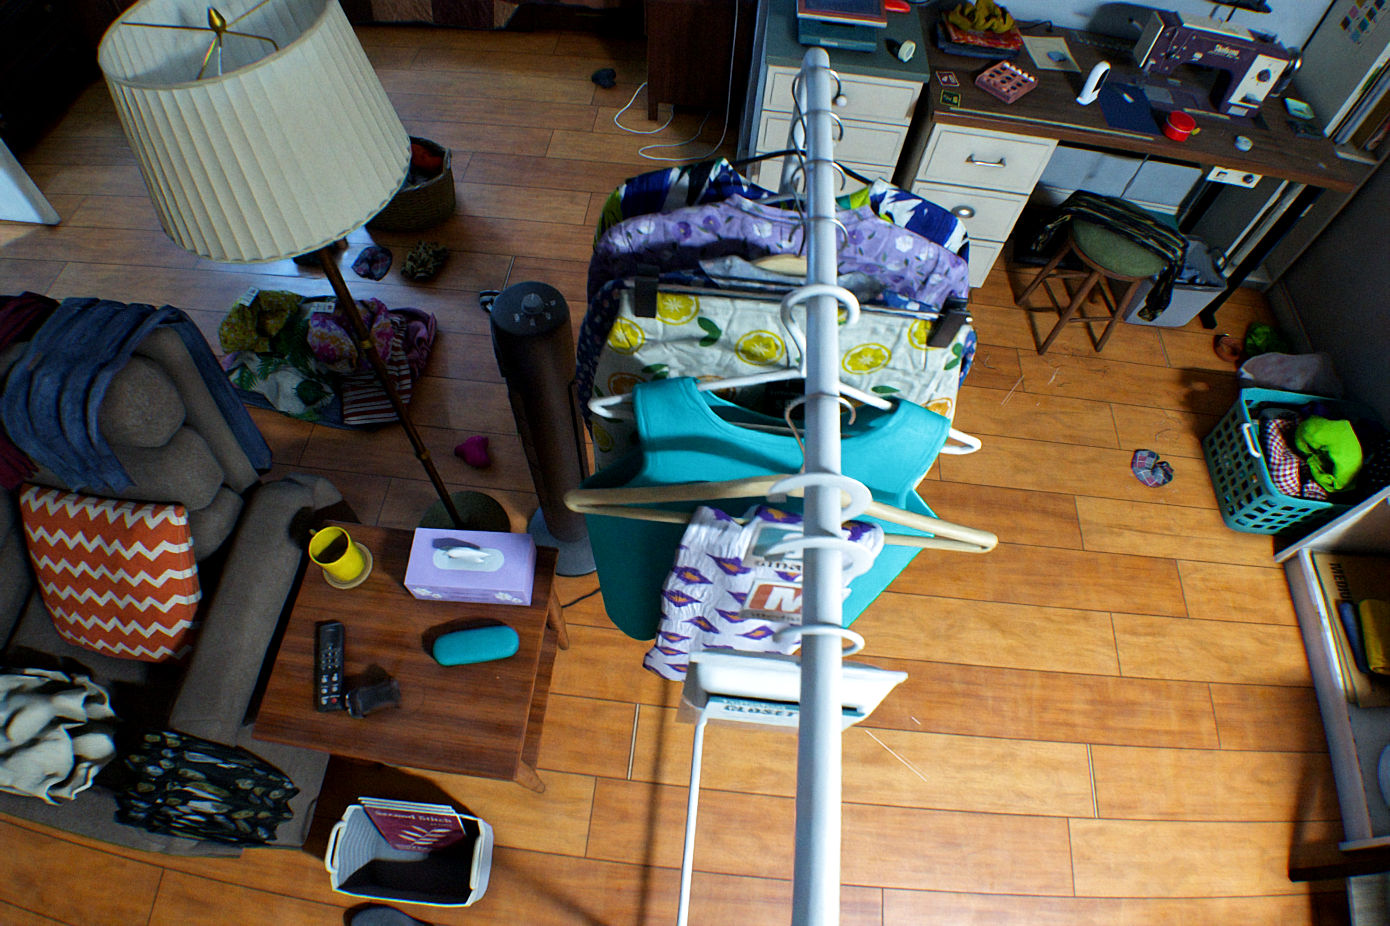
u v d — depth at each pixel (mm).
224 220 877
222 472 1413
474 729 1287
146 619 1345
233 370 2281
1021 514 2216
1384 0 1822
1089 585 2101
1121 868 1707
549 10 3370
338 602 1396
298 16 969
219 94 764
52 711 1302
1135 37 2307
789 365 778
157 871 1628
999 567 2124
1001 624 2035
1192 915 1644
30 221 2741
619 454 949
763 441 710
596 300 826
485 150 3006
